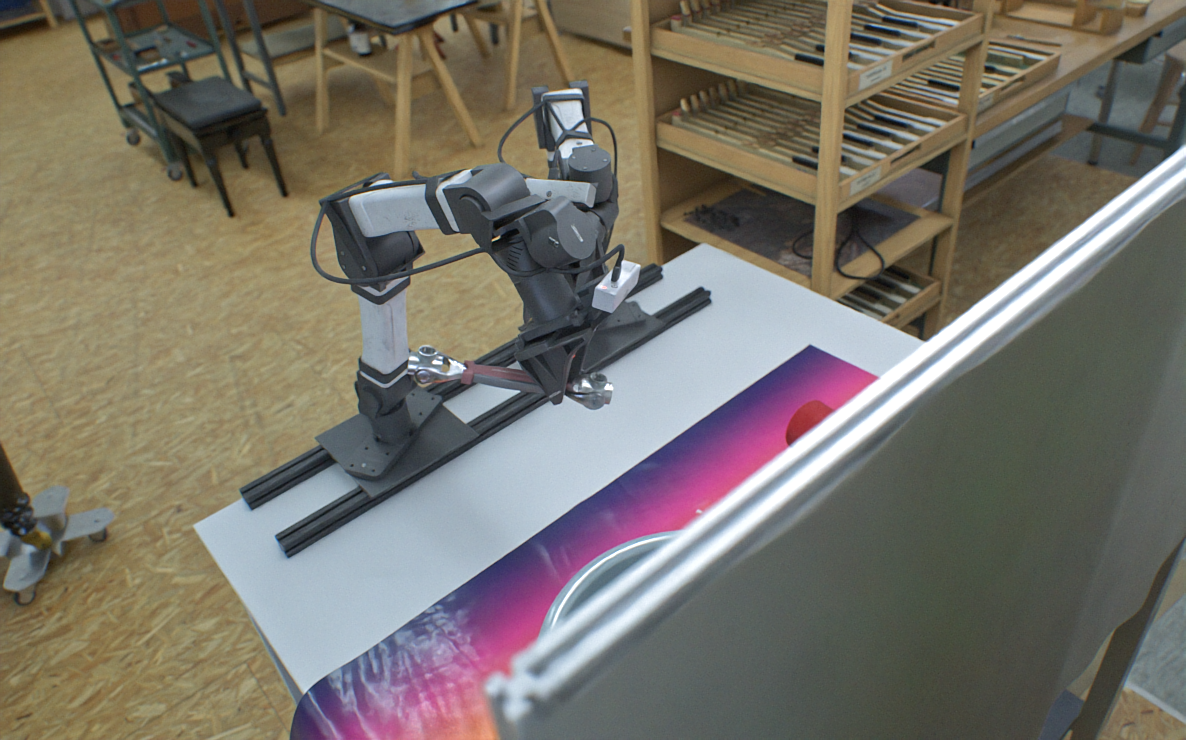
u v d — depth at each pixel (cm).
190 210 429.2
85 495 272.4
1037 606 73.8
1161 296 58.8
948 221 232.1
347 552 130.9
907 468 42.5
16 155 509.3
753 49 201.1
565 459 142.5
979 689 69.2
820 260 201.9
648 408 150.7
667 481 136.4
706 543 35.7
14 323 358.8
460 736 105.8
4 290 381.7
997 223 351.9
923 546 48.9
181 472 276.9
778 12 220.5
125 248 403.1
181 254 393.6
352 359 317.3
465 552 128.8
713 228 237.8
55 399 314.2
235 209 425.5
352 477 138.5
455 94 435.4
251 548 133.3
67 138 524.0
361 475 137.9
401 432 141.9
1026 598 68.4
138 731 205.8
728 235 236.2
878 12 212.0
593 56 556.5
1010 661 73.8
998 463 50.0
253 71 594.4
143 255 396.1
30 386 322.0
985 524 53.2
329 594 124.9
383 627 119.5
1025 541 60.5
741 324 167.8
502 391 158.1
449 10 382.3
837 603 42.1
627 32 318.4
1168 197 53.9
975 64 209.5
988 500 51.7
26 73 638.3
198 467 278.1
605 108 485.7
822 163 188.7
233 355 326.2
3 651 227.7
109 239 412.0
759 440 141.8
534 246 98.1
